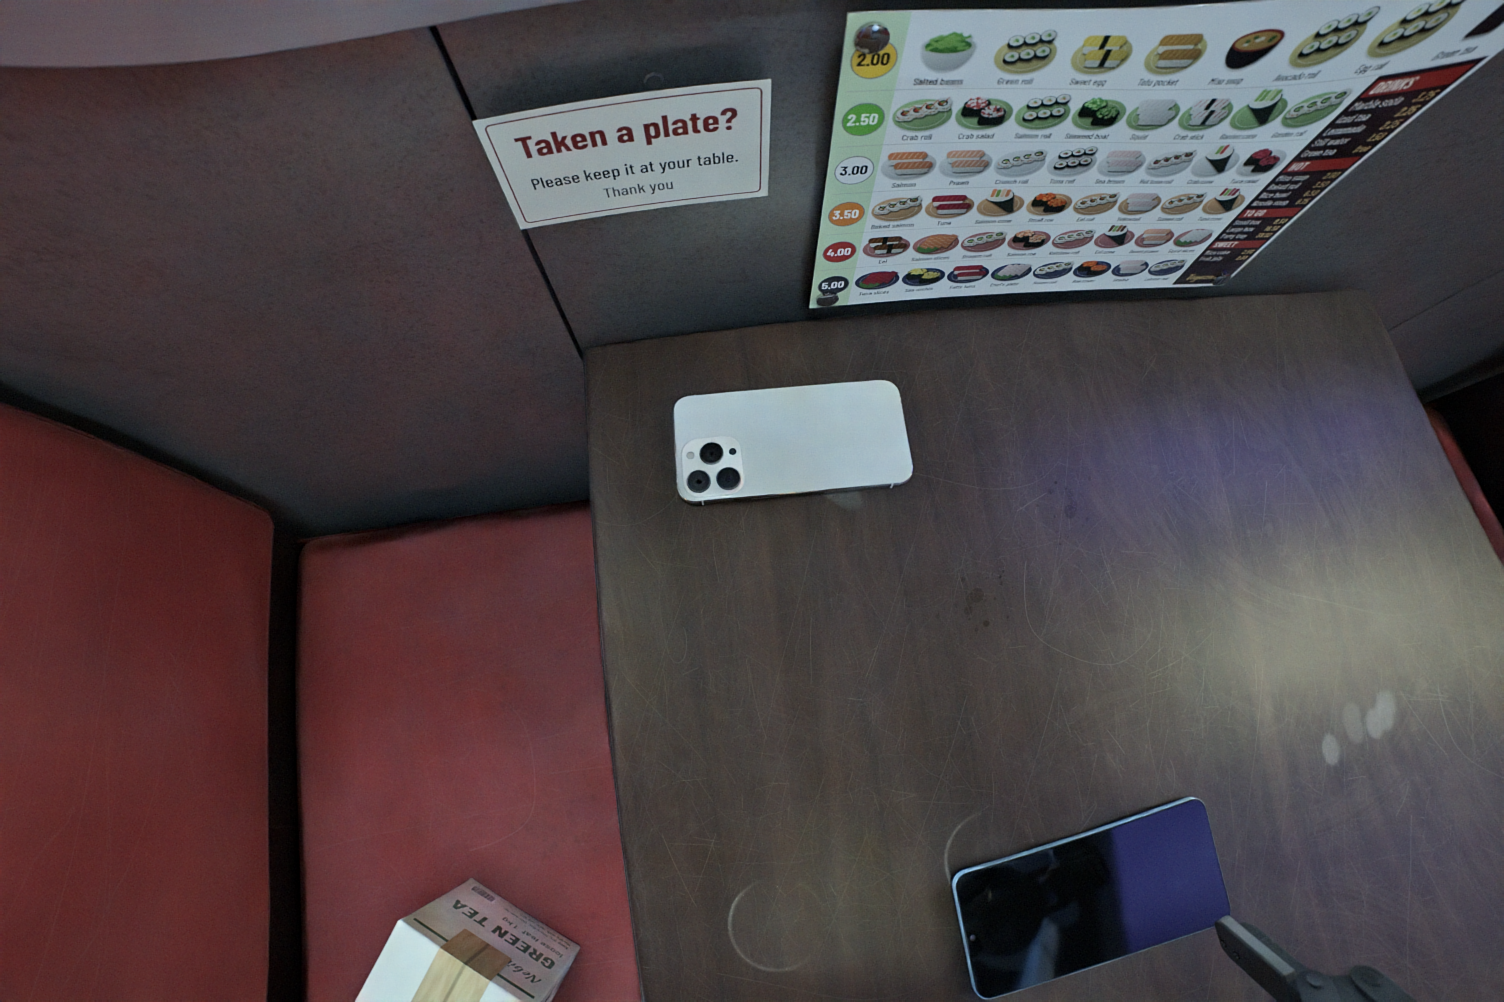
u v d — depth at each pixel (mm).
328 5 198
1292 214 370
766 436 419
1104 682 385
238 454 535
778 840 364
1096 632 393
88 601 395
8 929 339
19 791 347
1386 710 376
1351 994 232
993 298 476
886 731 380
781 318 474
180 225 287
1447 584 399
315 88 236
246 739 526
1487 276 504
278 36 204
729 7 235
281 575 688
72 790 371
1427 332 599
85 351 364
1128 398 436
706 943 348
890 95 272
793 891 356
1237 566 404
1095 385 438
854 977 342
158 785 427
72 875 366
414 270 359
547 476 709
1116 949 335
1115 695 383
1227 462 423
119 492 429
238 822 497
